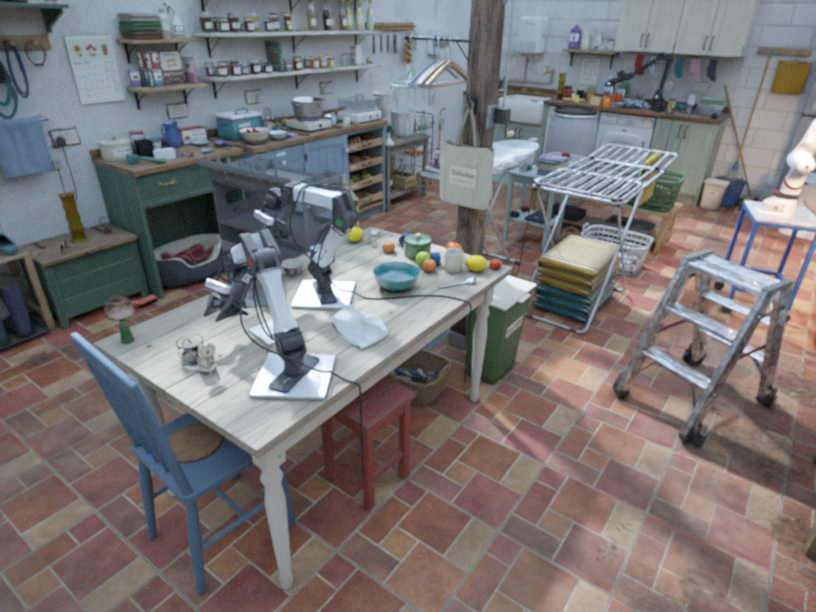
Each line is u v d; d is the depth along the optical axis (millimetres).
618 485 2348
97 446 2483
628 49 5891
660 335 3466
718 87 5797
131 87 3560
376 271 2299
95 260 3394
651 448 2555
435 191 6132
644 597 1896
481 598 1881
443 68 2632
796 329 3573
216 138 4157
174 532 2088
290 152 4197
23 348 3170
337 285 2270
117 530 2091
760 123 5709
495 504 2242
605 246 3699
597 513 2214
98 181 3631
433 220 5278
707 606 1872
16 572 1926
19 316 3169
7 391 2816
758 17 5390
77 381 2906
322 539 2076
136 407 1521
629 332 3490
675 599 1894
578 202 5779
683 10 5468
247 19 4164
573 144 5399
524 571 1976
